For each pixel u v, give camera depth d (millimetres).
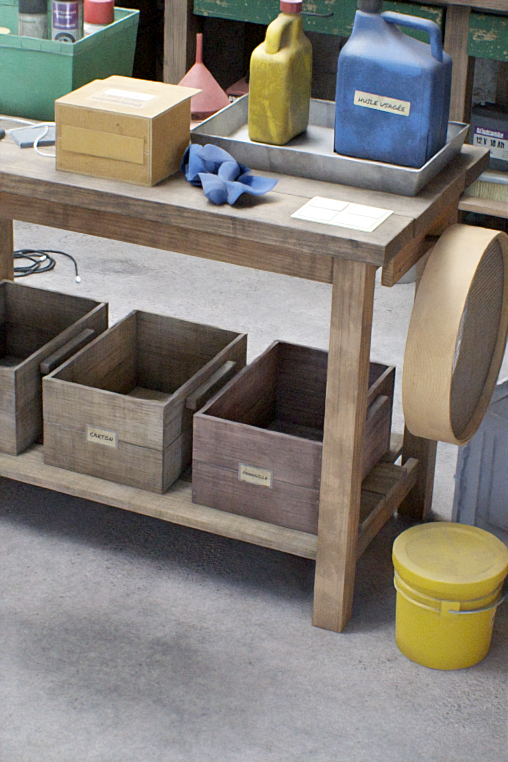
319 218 3060
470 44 4491
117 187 3177
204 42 5563
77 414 3499
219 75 5583
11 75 3492
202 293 4823
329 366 3149
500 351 3474
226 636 3339
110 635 3326
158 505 3451
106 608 3409
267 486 3374
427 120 3272
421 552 3260
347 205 3124
